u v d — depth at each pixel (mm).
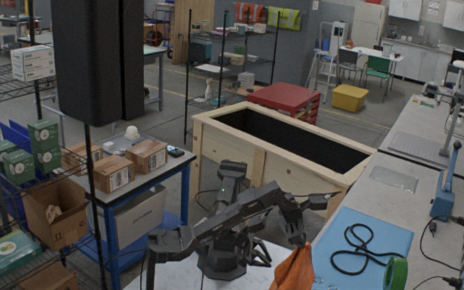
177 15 7370
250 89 4572
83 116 243
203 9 7989
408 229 1490
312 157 2986
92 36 215
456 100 2052
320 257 1313
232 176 1295
